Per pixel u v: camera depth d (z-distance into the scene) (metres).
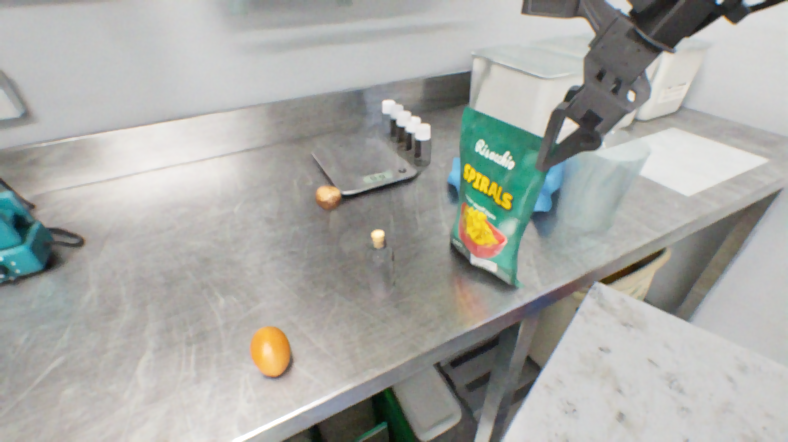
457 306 0.489
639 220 0.632
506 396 0.749
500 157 0.438
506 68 0.815
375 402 1.044
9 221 0.522
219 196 0.723
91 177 0.770
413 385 0.990
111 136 0.748
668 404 0.365
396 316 0.477
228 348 0.444
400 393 0.970
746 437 0.339
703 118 0.992
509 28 1.077
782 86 0.895
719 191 0.700
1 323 0.482
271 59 0.828
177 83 0.769
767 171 0.757
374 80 0.968
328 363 0.425
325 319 0.476
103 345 0.451
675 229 0.612
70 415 0.383
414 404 0.948
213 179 0.778
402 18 0.916
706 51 0.932
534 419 0.356
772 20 0.878
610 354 0.411
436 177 0.765
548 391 0.378
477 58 0.891
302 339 0.452
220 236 0.620
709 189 0.707
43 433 0.369
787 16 0.854
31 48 0.643
